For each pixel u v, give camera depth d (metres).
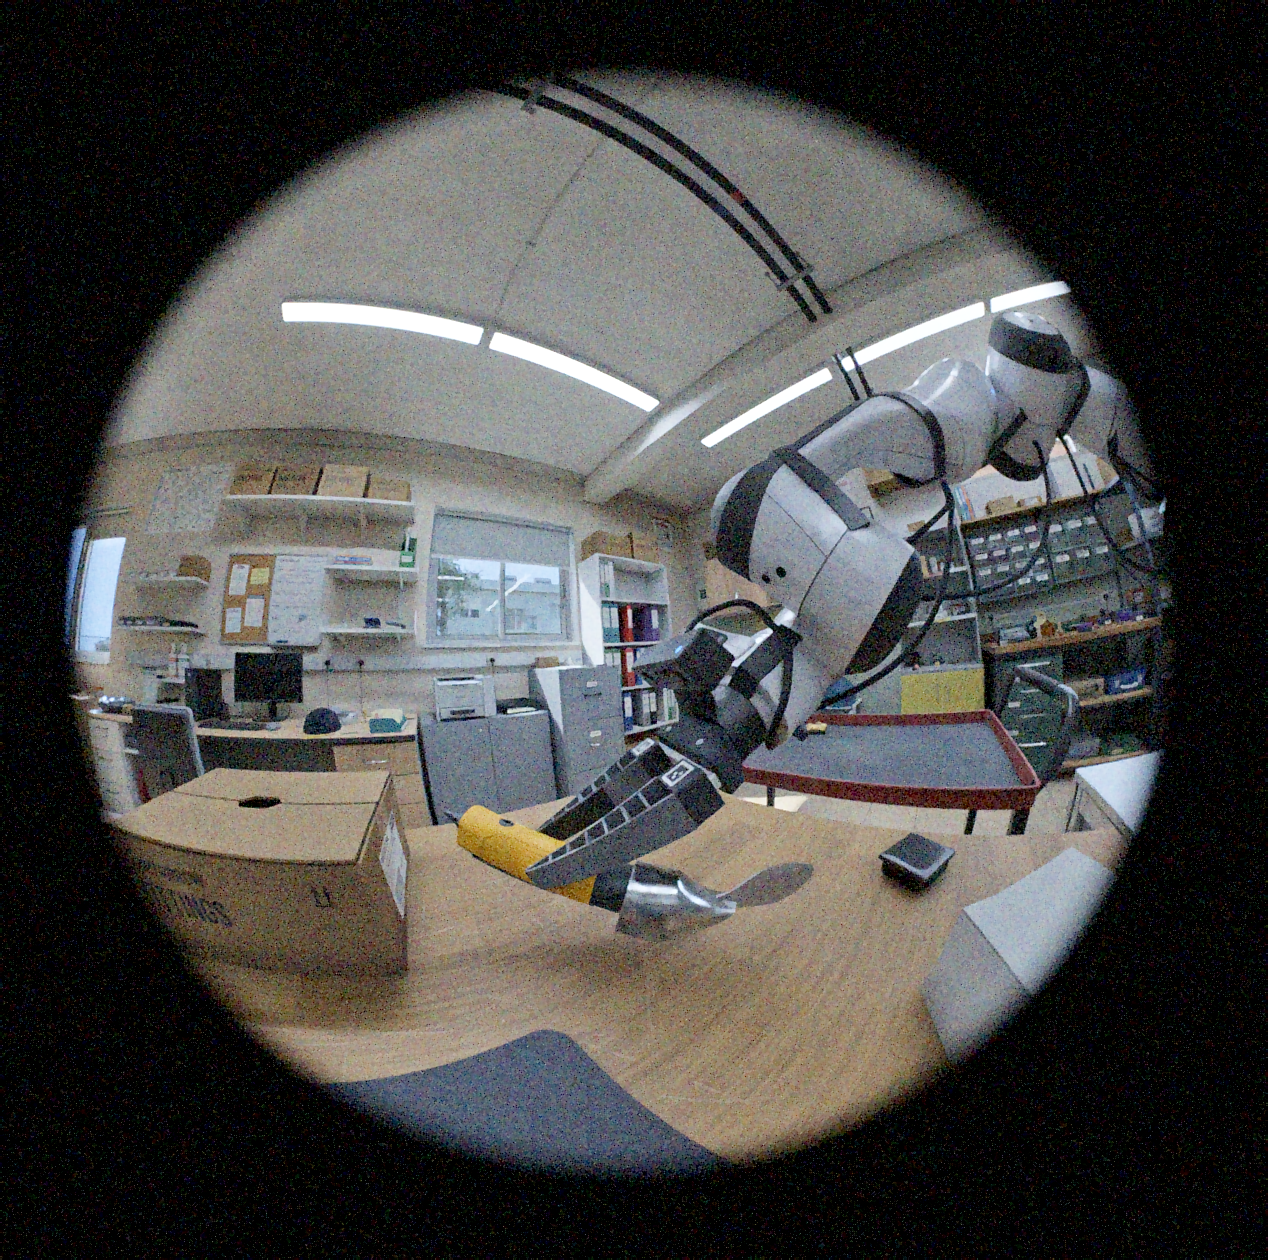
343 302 0.582
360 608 1.614
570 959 0.147
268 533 1.186
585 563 2.581
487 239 0.596
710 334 1.261
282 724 0.981
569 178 0.373
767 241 0.622
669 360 1.481
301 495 1.169
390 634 1.616
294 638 1.292
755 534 0.202
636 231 0.656
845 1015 0.055
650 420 2.026
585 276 0.891
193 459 0.639
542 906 0.210
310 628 1.372
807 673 0.204
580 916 0.198
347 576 1.511
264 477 0.989
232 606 0.992
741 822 0.341
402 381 1.277
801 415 1.878
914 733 0.503
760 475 0.201
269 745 1.034
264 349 0.531
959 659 1.370
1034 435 0.098
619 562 2.671
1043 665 0.660
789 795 1.715
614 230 0.649
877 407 0.178
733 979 0.114
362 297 0.631
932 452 0.164
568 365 1.422
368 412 1.407
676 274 0.887
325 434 1.393
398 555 1.807
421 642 1.855
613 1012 0.098
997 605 1.168
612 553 2.565
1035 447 0.103
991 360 0.098
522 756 1.707
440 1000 0.085
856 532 0.156
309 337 0.665
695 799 0.155
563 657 2.464
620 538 2.646
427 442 1.907
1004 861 0.086
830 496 0.172
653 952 0.153
